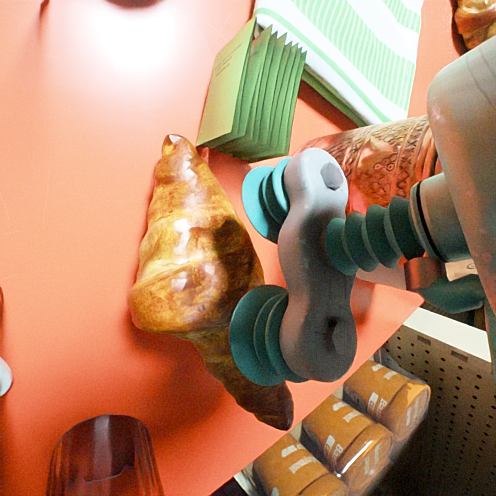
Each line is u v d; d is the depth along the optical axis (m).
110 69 0.124
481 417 0.328
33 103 0.111
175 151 0.123
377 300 0.284
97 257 0.139
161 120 0.142
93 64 0.120
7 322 0.121
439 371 0.367
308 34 0.152
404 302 0.319
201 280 0.111
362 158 0.129
